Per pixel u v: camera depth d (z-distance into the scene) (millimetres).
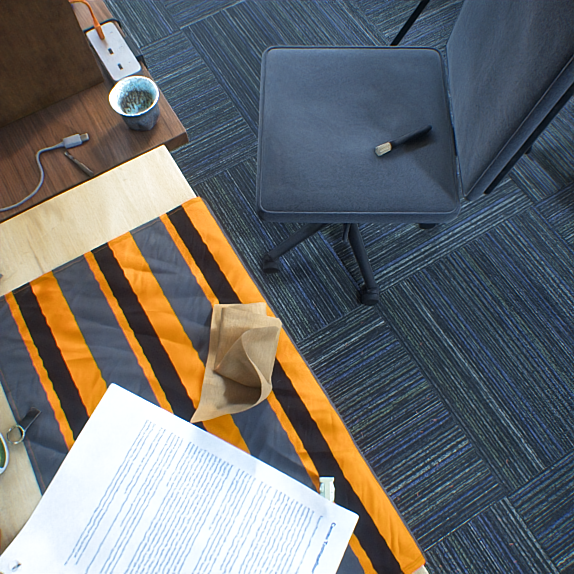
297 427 591
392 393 1398
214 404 599
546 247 1546
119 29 893
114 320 641
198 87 1779
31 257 674
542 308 1478
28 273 666
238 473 574
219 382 605
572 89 778
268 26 1873
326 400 606
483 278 1514
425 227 1560
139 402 604
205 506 563
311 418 593
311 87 1197
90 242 681
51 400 607
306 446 584
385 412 1381
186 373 616
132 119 776
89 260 670
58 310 646
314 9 1899
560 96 772
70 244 680
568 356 1428
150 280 659
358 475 570
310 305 1491
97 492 570
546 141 1680
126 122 783
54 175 789
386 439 1356
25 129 821
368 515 556
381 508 558
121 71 833
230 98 1761
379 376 1415
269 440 587
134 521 559
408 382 1408
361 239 1454
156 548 549
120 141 810
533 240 1555
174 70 1807
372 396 1396
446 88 1199
